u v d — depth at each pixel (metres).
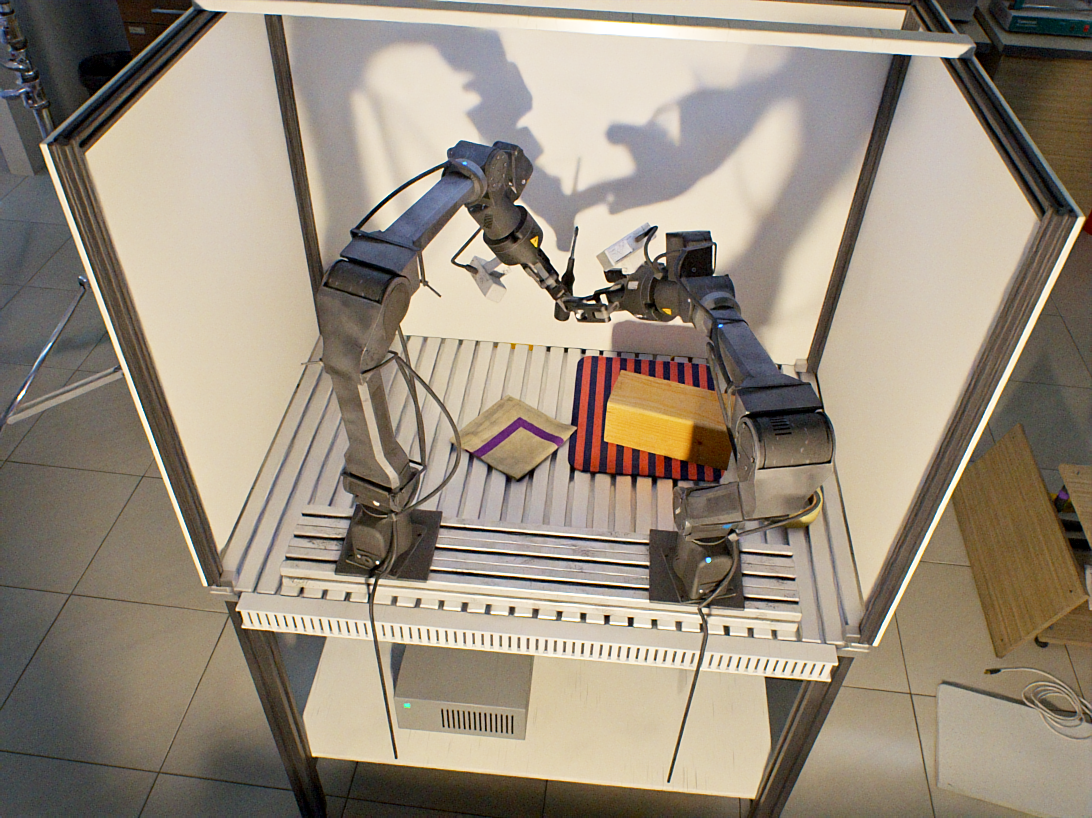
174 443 1.088
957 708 2.029
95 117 0.860
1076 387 2.912
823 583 1.300
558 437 1.490
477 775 1.902
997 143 0.911
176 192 1.077
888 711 2.042
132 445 2.583
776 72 1.309
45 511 2.393
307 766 1.658
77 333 2.952
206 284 1.181
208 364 1.207
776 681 2.090
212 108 1.155
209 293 1.192
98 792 1.848
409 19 1.065
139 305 1.011
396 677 1.805
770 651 1.218
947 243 1.075
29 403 2.403
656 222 1.491
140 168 0.988
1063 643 2.134
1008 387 2.901
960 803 1.890
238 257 1.278
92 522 2.371
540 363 1.646
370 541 1.193
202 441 1.208
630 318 1.626
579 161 1.430
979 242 0.984
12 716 1.964
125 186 0.960
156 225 1.035
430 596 1.253
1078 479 2.088
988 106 0.945
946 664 2.138
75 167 0.832
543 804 1.864
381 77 1.364
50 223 3.441
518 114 1.386
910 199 1.218
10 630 2.122
